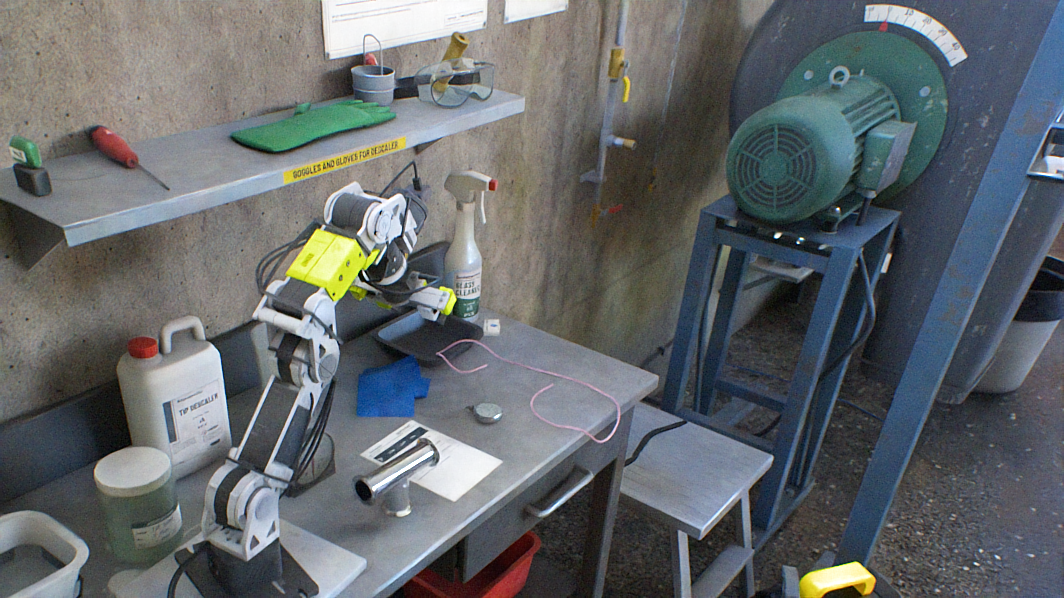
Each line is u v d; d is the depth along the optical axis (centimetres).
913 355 213.5
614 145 229.3
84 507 137.0
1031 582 264.3
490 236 214.2
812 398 258.9
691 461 219.1
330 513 137.7
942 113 230.9
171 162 127.9
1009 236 233.8
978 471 308.1
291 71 151.3
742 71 257.1
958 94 228.5
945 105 229.9
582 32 212.3
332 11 153.0
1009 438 325.4
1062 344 384.9
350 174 170.4
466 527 137.6
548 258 239.4
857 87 228.8
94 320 140.1
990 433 327.6
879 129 217.6
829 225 226.3
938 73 228.2
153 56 132.0
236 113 145.9
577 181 235.9
